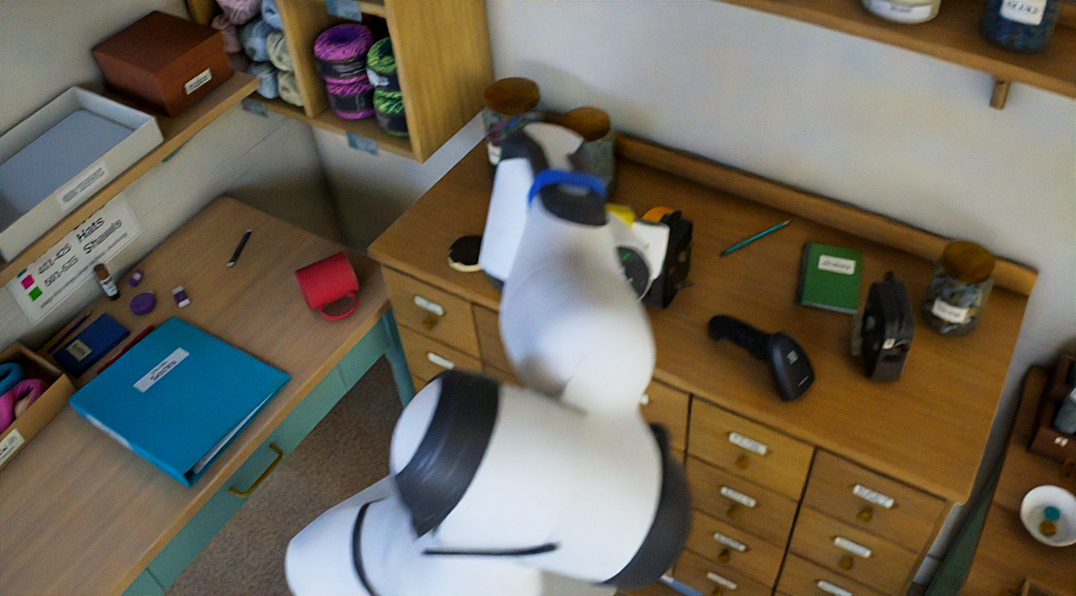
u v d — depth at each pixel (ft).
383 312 5.542
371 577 2.541
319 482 7.568
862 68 4.181
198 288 5.717
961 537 5.536
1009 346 4.144
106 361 5.312
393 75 5.018
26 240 4.223
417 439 1.864
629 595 6.316
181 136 4.852
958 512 5.816
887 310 3.863
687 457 4.564
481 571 2.024
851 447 3.824
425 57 4.924
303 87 5.430
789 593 4.902
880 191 4.577
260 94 5.850
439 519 1.892
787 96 4.525
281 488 7.542
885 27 3.458
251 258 5.885
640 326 2.106
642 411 4.515
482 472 1.840
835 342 4.247
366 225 7.552
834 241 4.736
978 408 3.907
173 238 6.093
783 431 4.037
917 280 4.495
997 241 4.356
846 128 4.450
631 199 5.079
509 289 2.392
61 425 4.973
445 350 5.210
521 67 5.416
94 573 4.277
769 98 4.595
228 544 7.173
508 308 2.325
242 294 5.649
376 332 5.727
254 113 5.908
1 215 4.402
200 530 4.825
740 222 4.887
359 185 7.218
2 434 4.701
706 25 4.515
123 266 5.878
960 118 4.051
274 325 5.438
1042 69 3.206
